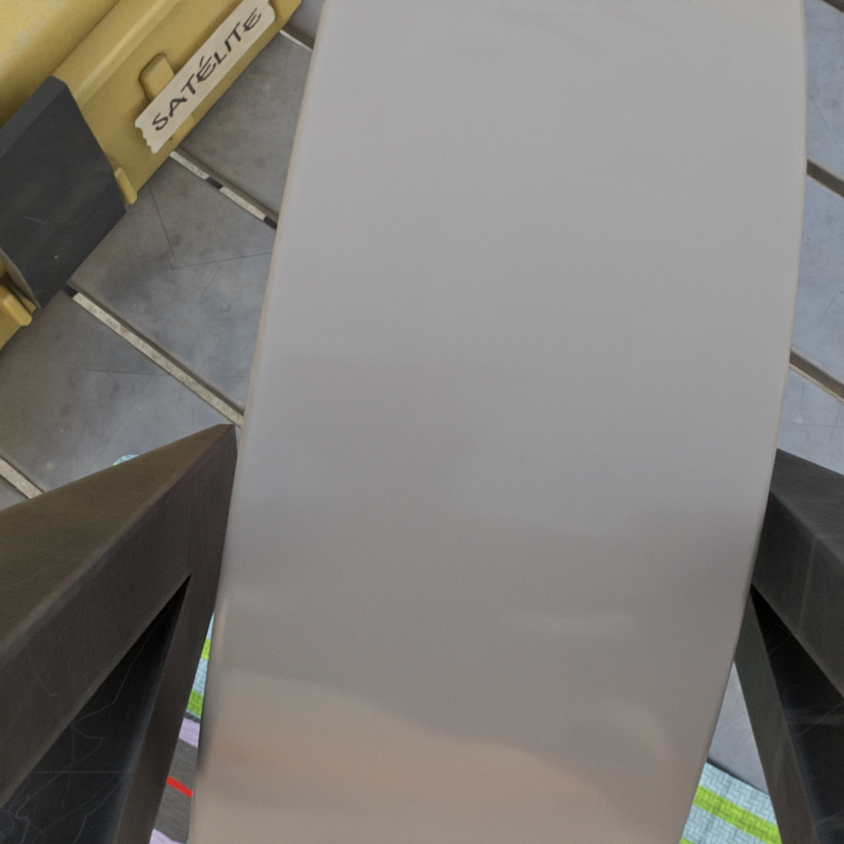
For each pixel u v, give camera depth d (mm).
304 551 118
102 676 108
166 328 511
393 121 120
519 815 124
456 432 116
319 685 121
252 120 533
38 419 504
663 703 119
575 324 117
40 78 439
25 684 93
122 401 503
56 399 506
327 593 118
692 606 117
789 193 120
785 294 117
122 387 505
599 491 116
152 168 522
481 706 120
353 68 122
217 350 507
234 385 502
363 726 122
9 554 106
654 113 122
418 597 118
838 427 477
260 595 119
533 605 118
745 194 119
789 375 484
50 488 496
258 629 119
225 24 497
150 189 529
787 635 125
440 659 119
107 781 117
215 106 537
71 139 431
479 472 116
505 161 119
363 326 117
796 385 483
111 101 477
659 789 122
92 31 445
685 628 118
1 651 89
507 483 116
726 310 117
